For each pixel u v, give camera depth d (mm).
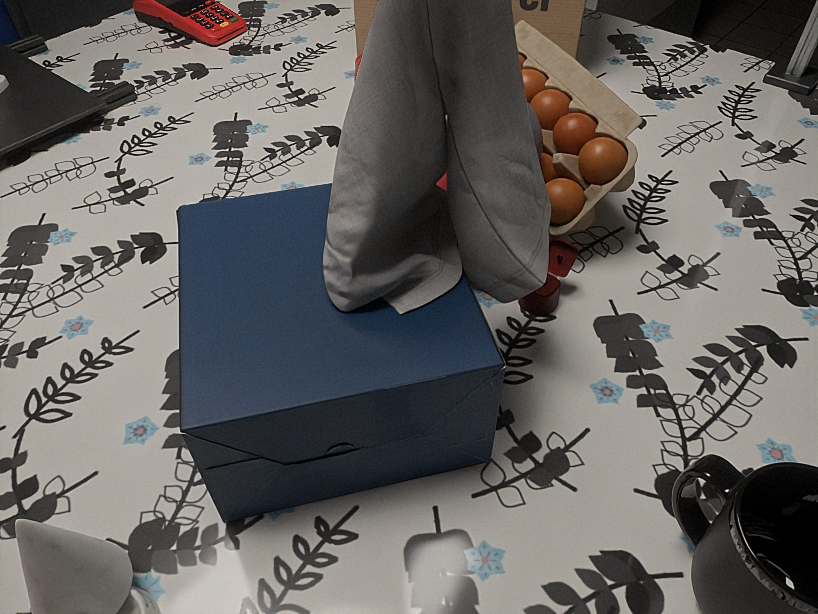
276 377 404
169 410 531
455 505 474
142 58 956
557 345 577
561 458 499
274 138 807
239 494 440
